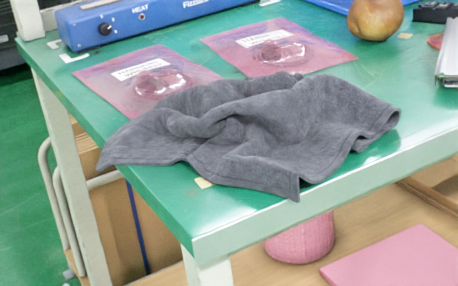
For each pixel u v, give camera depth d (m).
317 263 1.514
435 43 0.990
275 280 1.480
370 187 0.739
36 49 1.182
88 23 1.118
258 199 0.693
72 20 1.106
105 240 1.597
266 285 1.470
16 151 2.588
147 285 1.515
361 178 0.726
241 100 0.748
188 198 0.710
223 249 0.667
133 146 0.811
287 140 0.759
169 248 1.702
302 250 1.492
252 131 0.756
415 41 1.015
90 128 0.905
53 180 1.599
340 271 1.452
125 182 1.564
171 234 1.688
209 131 0.756
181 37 1.150
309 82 0.776
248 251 1.580
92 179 1.492
